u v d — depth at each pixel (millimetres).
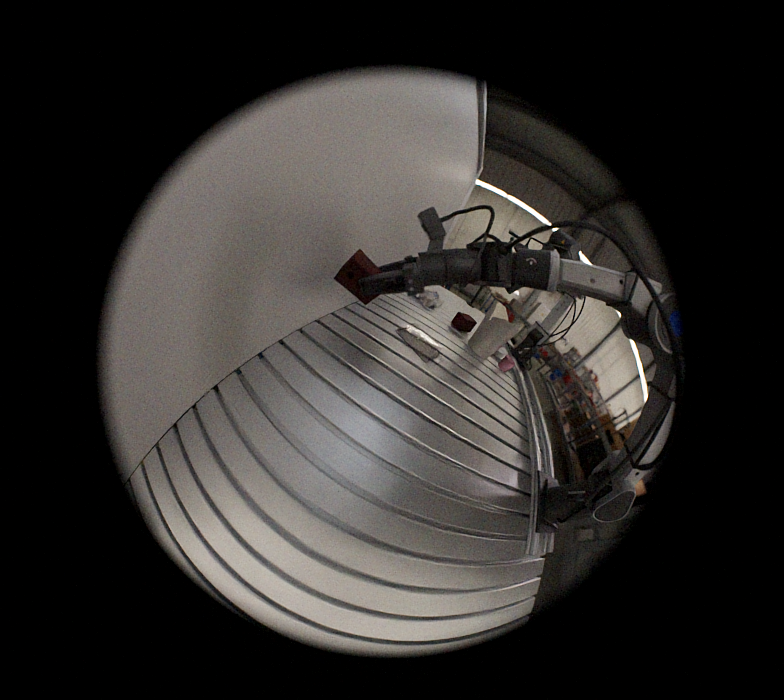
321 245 165
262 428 119
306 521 76
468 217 3606
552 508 85
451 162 182
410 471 146
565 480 843
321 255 179
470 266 156
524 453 206
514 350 517
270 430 122
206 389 100
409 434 180
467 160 203
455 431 203
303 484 101
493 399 286
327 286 238
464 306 750
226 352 119
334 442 144
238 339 130
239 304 110
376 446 157
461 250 154
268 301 148
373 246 268
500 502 129
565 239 117
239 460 85
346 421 166
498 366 407
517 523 99
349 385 200
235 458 83
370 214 190
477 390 289
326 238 163
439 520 107
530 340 443
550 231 2165
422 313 447
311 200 99
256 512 61
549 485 127
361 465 136
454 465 174
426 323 407
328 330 259
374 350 263
